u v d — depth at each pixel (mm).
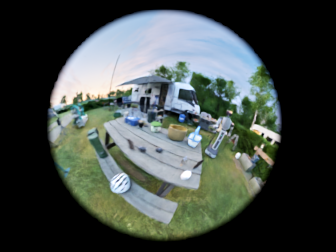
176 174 350
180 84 3540
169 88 3895
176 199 404
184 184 264
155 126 815
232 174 505
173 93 3839
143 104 2527
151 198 255
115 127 760
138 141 633
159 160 467
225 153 1366
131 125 925
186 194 480
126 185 275
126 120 940
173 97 3956
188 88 3416
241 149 1147
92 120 1842
